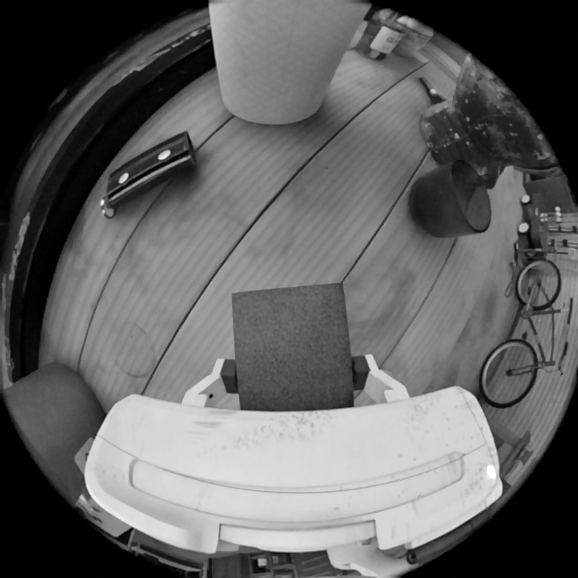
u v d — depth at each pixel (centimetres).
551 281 101.3
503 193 25.0
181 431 7.8
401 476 5.6
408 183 22.4
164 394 21.0
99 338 19.2
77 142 10.6
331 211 21.2
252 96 14.4
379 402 10.8
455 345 126.6
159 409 8.7
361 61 19.0
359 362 12.9
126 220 18.5
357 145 20.7
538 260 108.6
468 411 7.1
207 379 11.9
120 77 8.7
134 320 19.7
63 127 8.2
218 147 19.0
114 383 20.0
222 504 5.1
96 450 5.1
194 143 18.5
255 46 7.8
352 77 19.4
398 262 22.7
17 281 10.6
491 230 24.9
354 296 22.4
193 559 139.5
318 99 16.6
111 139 17.8
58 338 18.0
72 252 17.5
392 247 22.5
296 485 5.8
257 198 20.2
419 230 22.7
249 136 19.2
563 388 45.4
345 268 22.0
